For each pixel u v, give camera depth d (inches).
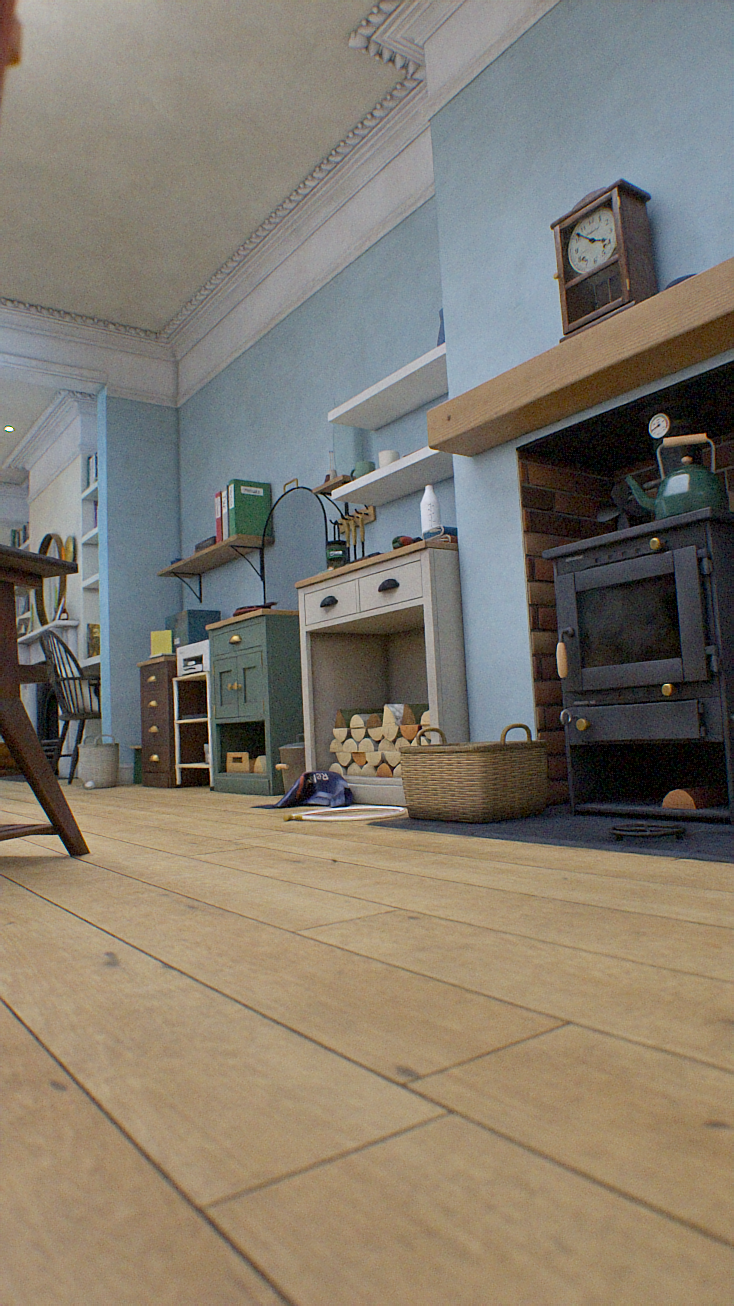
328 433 157.20
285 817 99.02
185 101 129.05
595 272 83.59
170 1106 23.39
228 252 172.96
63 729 221.38
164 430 213.38
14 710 69.79
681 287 74.17
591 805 85.98
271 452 175.04
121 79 123.41
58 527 263.43
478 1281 15.09
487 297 105.37
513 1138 20.60
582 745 88.87
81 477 244.97
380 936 42.15
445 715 105.45
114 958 39.99
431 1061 25.86
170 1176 19.49
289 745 135.36
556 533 103.02
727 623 74.57
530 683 98.73
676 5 82.28
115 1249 16.54
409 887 54.80
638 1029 27.47
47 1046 28.42
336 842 78.60
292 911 49.11
